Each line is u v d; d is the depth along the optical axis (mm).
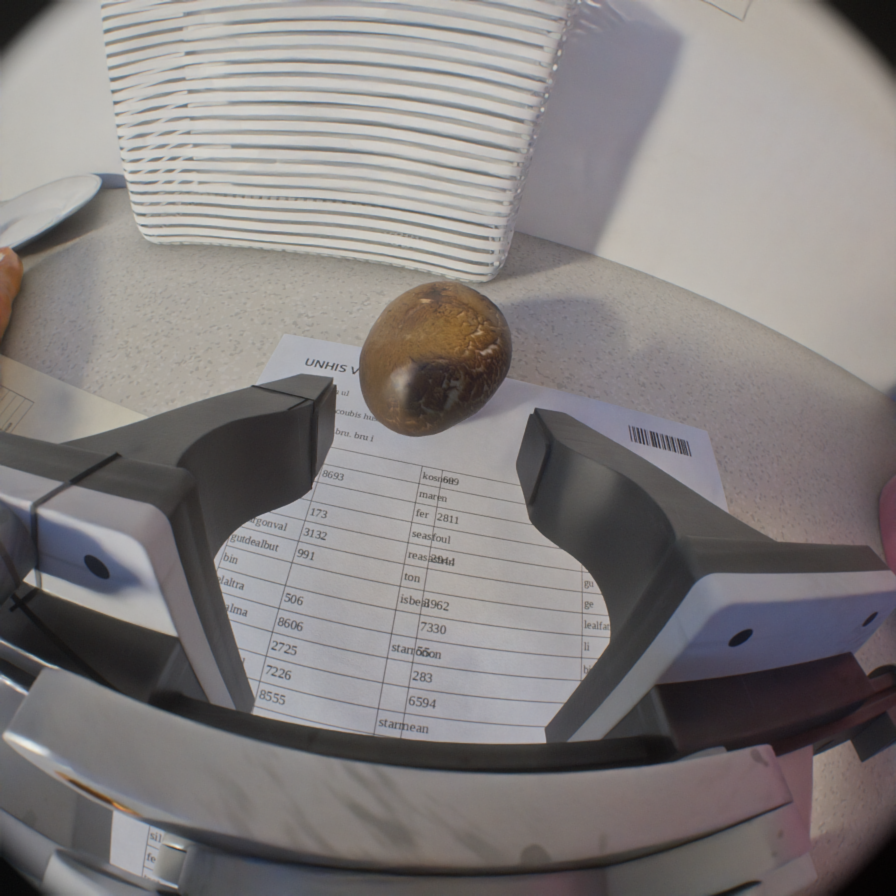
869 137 137
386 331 137
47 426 128
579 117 201
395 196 251
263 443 75
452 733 101
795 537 160
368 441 151
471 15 151
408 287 209
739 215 223
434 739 99
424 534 134
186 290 185
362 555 127
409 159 242
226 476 70
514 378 183
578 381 189
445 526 137
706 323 254
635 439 174
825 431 217
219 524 71
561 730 54
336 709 100
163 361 157
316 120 207
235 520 76
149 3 90
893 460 226
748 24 120
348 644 111
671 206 234
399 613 118
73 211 196
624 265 276
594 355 203
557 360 195
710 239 244
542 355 195
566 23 105
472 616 121
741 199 213
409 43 119
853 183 168
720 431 190
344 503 136
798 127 158
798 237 218
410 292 143
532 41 112
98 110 197
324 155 159
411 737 99
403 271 217
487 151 153
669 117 185
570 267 255
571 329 212
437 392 129
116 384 146
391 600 120
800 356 270
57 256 193
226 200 178
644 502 69
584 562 84
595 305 232
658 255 266
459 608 122
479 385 132
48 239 205
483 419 166
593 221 258
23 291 171
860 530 172
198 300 182
